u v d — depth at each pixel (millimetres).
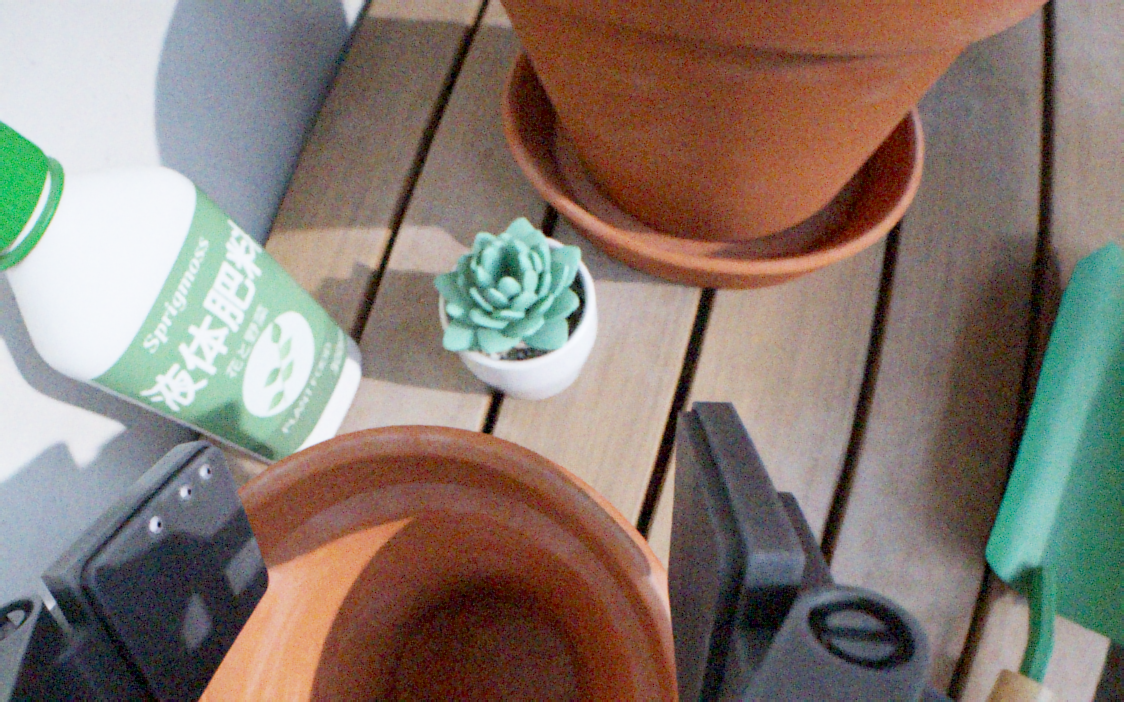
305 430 221
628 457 205
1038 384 127
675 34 76
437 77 207
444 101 214
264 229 254
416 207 219
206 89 182
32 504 209
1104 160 112
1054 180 125
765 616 50
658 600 99
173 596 88
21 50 116
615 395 204
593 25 90
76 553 73
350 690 205
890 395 169
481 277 158
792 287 176
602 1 76
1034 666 143
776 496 52
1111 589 134
